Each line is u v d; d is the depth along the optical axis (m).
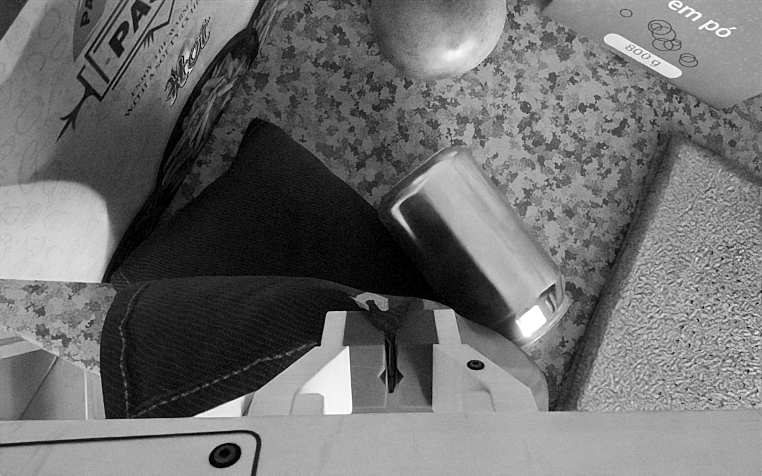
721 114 0.407
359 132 0.360
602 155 0.388
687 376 0.373
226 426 0.091
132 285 0.191
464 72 0.342
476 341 0.183
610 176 0.387
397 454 0.084
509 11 0.386
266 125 0.341
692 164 0.387
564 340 0.371
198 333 0.151
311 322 0.145
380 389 0.130
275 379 0.113
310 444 0.086
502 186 0.374
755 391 0.381
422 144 0.367
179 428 0.091
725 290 0.383
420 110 0.369
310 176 0.330
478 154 0.373
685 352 0.374
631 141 0.393
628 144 0.392
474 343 0.182
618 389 0.362
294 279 0.156
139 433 0.090
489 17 0.315
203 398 0.142
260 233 0.319
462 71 0.337
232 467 0.083
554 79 0.387
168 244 0.299
